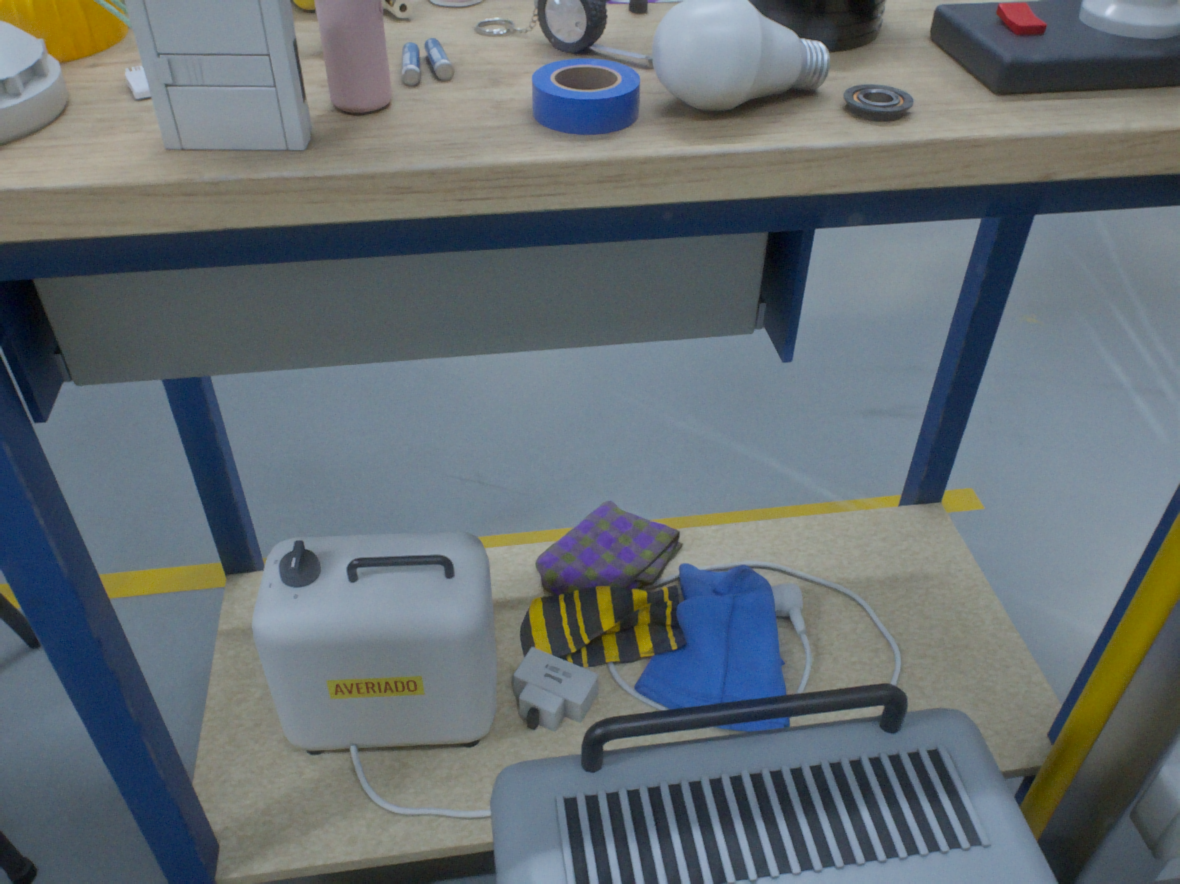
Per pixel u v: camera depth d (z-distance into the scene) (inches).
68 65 23.29
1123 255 88.24
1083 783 36.69
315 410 70.10
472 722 40.10
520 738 42.34
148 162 19.50
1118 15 23.28
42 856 45.44
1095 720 32.58
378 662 37.15
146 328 24.91
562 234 22.56
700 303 26.97
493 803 24.91
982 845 23.62
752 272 26.59
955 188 23.36
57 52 23.21
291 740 40.24
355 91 20.95
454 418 69.66
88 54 23.72
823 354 76.15
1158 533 34.73
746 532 51.77
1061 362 75.82
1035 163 21.66
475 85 22.74
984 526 62.39
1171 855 33.10
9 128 19.89
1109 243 89.84
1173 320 80.45
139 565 58.88
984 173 21.63
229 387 71.94
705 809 24.23
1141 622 29.61
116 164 19.42
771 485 64.95
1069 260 87.44
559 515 62.57
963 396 49.13
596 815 24.07
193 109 19.41
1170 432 69.67
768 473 65.82
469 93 22.38
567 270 25.69
